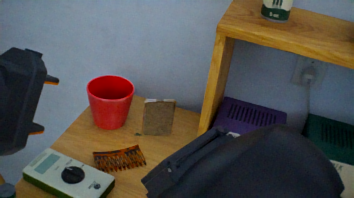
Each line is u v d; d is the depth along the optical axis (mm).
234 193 420
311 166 441
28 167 735
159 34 959
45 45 1084
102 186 722
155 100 859
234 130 806
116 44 1011
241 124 826
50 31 1055
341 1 790
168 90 1032
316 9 815
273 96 948
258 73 930
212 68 728
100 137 885
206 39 928
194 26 921
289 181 420
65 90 1143
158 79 1025
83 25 1013
